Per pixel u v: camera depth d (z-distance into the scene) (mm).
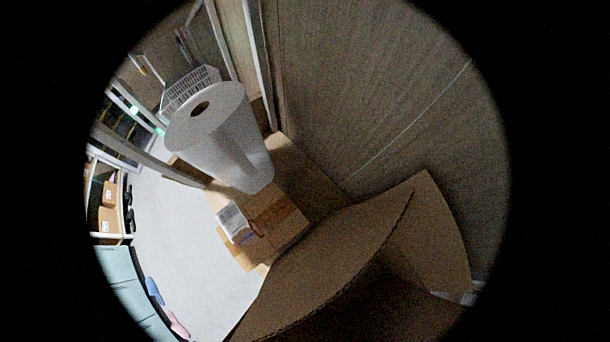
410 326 75
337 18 62
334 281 69
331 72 148
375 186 266
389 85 100
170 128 126
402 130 129
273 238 267
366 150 220
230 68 332
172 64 571
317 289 73
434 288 101
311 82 196
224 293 387
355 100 160
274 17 95
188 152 119
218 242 472
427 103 75
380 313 168
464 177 70
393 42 52
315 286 79
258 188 360
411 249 136
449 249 74
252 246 259
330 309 264
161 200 512
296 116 333
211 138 125
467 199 71
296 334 103
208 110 133
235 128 148
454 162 78
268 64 227
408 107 100
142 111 171
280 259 264
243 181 271
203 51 427
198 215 505
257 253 254
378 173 231
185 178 292
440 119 71
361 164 261
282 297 92
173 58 518
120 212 333
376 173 237
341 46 99
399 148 153
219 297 375
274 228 275
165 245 427
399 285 204
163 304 252
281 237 269
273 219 280
